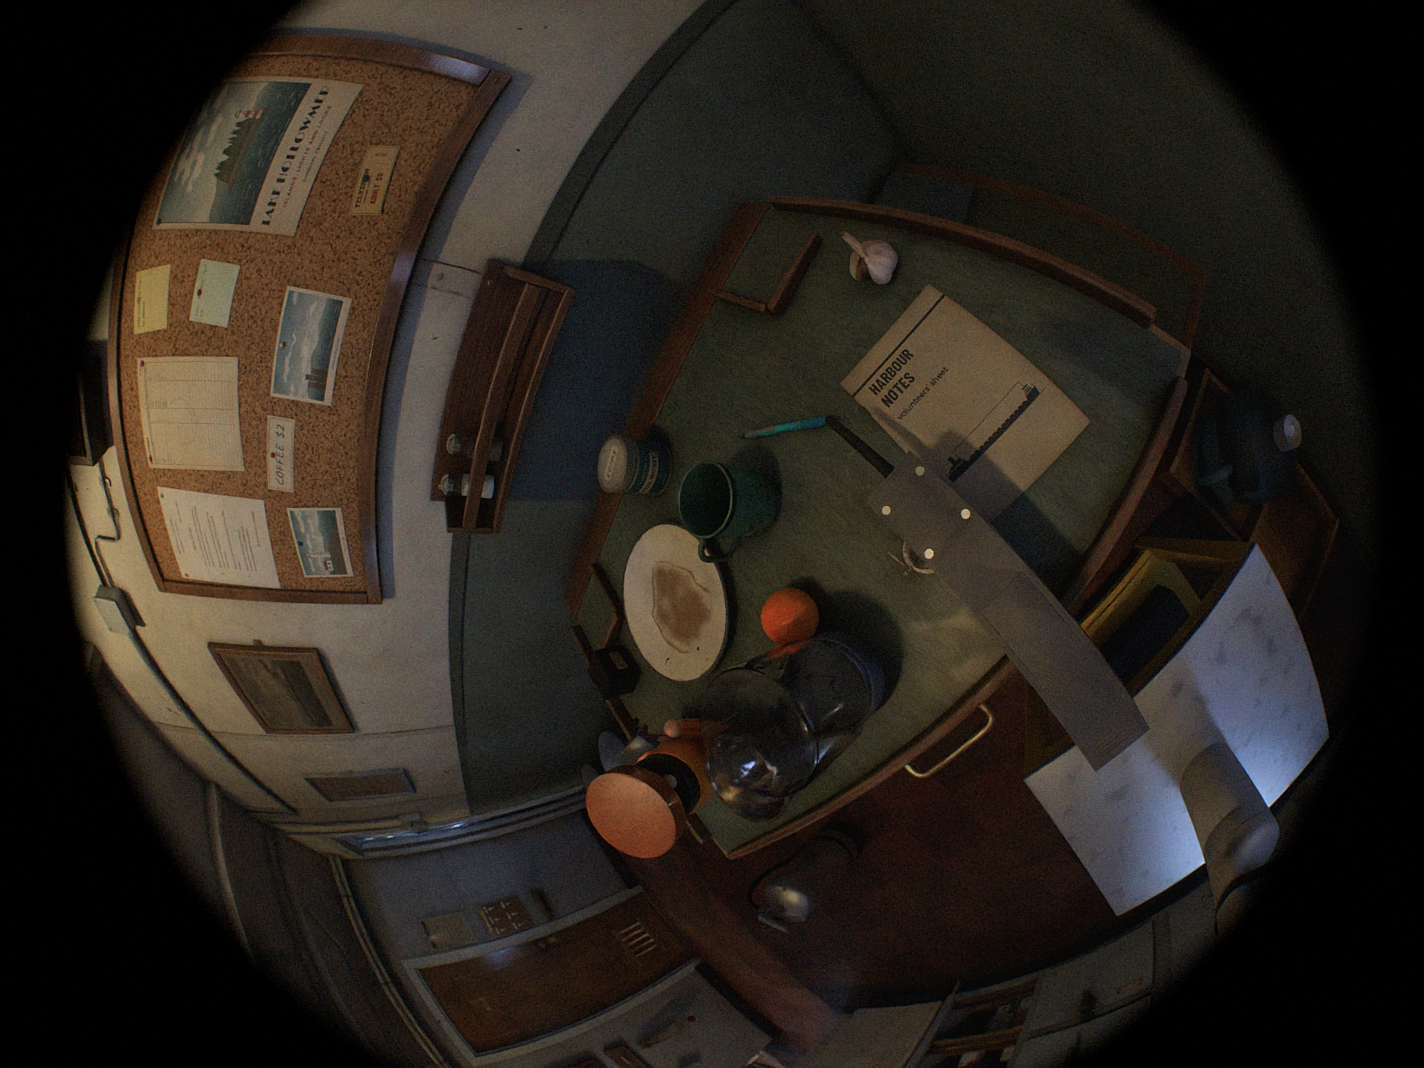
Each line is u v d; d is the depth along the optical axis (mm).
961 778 786
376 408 349
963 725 821
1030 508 253
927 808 830
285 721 379
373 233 227
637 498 625
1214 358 301
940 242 299
